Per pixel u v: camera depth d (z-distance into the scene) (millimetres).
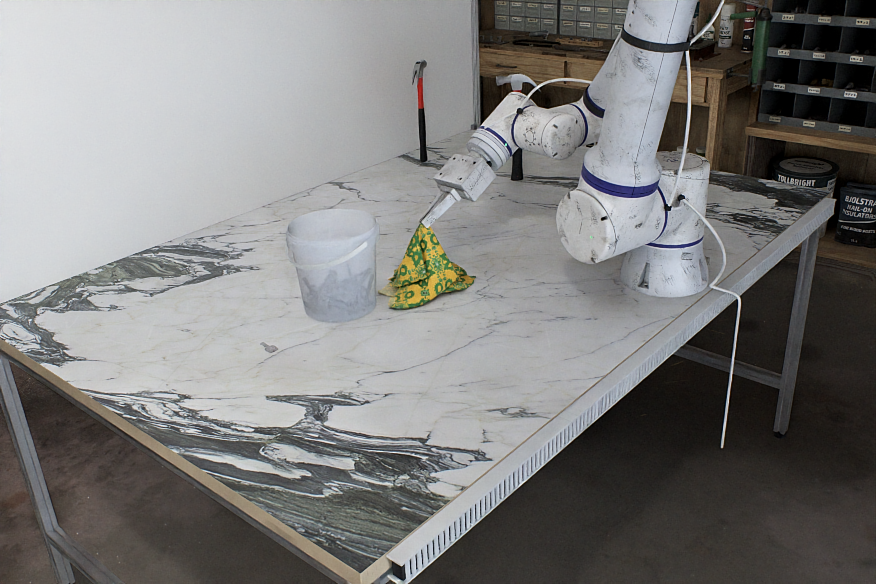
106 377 1701
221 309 1950
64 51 1993
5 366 2033
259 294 2012
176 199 2325
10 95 1926
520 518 2519
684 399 3037
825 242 3978
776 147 4128
